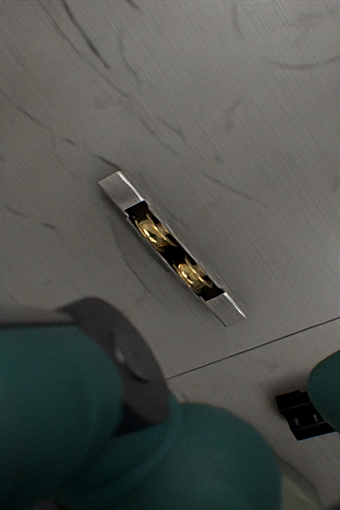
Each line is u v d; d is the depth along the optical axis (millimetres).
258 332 313
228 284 304
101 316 62
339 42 256
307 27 255
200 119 274
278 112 270
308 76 263
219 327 314
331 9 252
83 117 279
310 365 318
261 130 274
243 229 292
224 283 300
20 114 282
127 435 58
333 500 350
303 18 254
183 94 271
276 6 253
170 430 63
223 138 277
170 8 258
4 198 299
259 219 290
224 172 283
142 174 287
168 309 313
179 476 59
